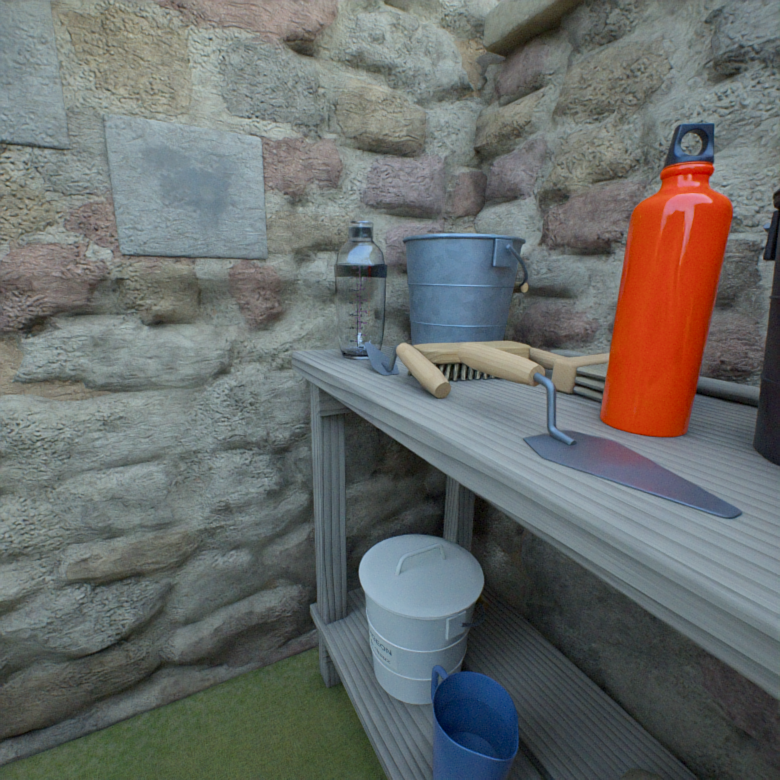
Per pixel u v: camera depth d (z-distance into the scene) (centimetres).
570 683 74.0
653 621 67.4
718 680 60.5
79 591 75.6
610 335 71.2
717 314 56.7
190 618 87.9
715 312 57.0
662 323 35.2
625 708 75.0
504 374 40.0
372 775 74.6
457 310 67.8
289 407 84.4
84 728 80.0
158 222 65.8
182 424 77.6
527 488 28.7
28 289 62.0
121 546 76.6
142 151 62.7
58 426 68.0
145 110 62.1
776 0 46.9
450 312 68.2
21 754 75.4
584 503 26.1
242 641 93.2
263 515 88.1
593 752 62.9
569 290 75.7
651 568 21.5
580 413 44.1
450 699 60.8
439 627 64.0
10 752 75.3
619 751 63.1
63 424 68.4
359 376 59.0
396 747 63.4
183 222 67.4
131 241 64.8
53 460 69.2
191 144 65.4
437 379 47.9
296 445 88.5
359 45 75.3
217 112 66.5
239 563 89.3
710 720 62.5
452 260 65.4
